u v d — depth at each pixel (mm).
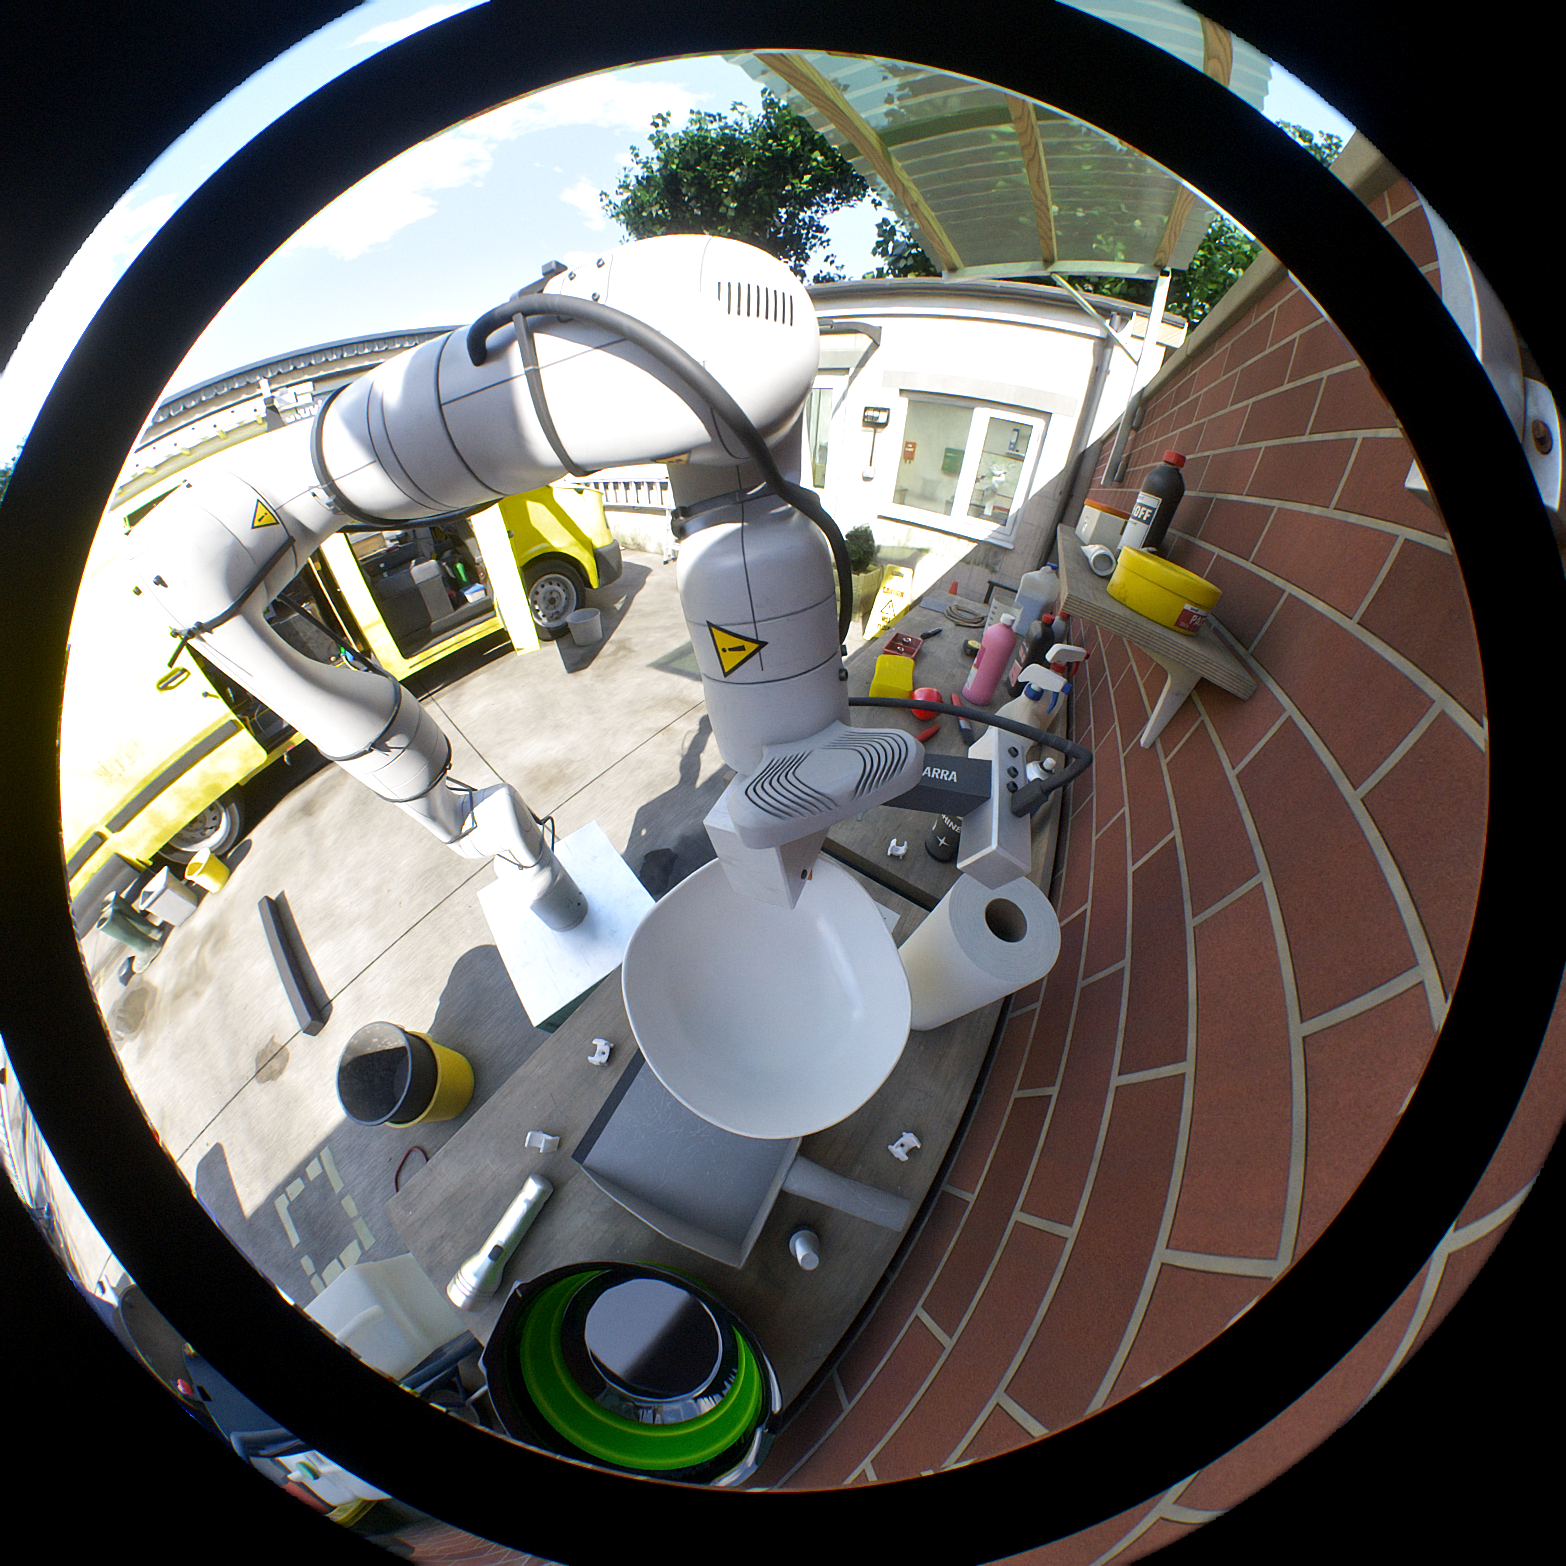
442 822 371
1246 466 244
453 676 2601
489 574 1600
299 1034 830
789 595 136
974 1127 322
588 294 63
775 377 79
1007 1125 275
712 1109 203
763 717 167
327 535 148
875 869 645
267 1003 856
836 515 3263
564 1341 150
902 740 162
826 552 142
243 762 1244
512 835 444
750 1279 227
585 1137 314
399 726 252
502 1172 271
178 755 894
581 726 2183
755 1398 117
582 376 77
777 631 143
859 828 688
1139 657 506
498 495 122
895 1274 228
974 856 155
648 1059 203
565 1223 247
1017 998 427
